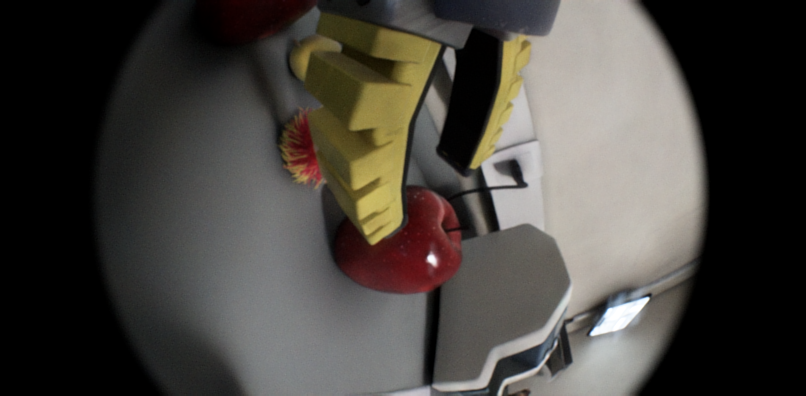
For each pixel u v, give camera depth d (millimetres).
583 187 449
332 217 177
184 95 76
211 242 82
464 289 316
